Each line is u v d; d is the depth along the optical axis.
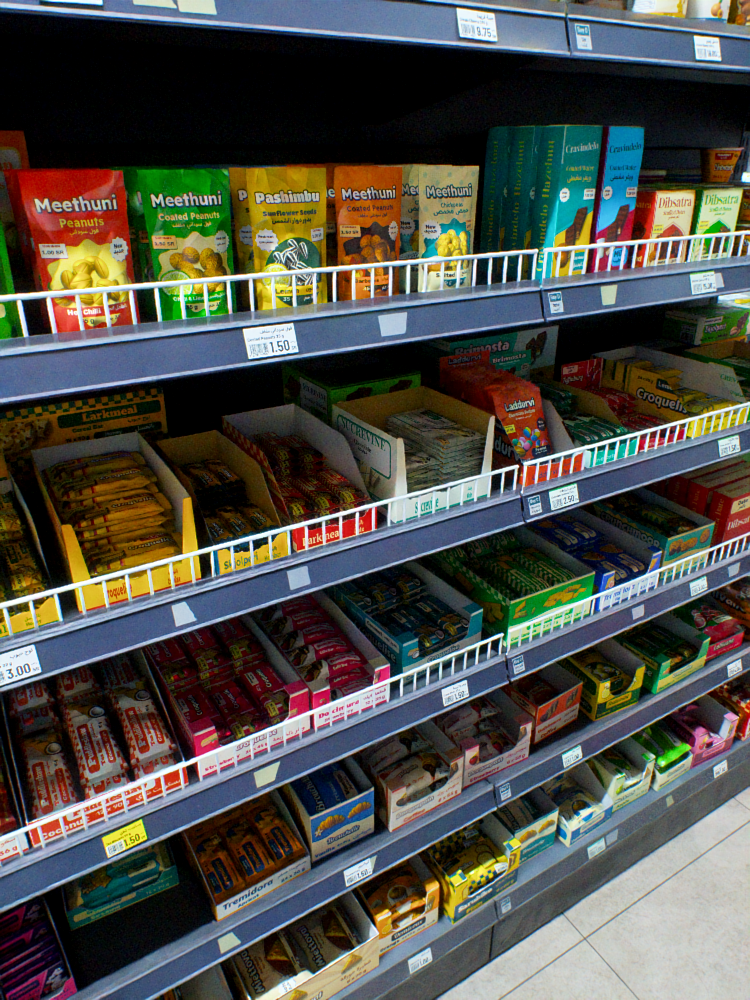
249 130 1.090
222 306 0.766
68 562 0.784
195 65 1.020
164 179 0.704
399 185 0.839
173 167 0.803
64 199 0.655
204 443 1.032
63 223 0.657
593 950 1.522
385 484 0.989
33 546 0.888
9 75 0.915
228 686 1.095
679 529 1.439
